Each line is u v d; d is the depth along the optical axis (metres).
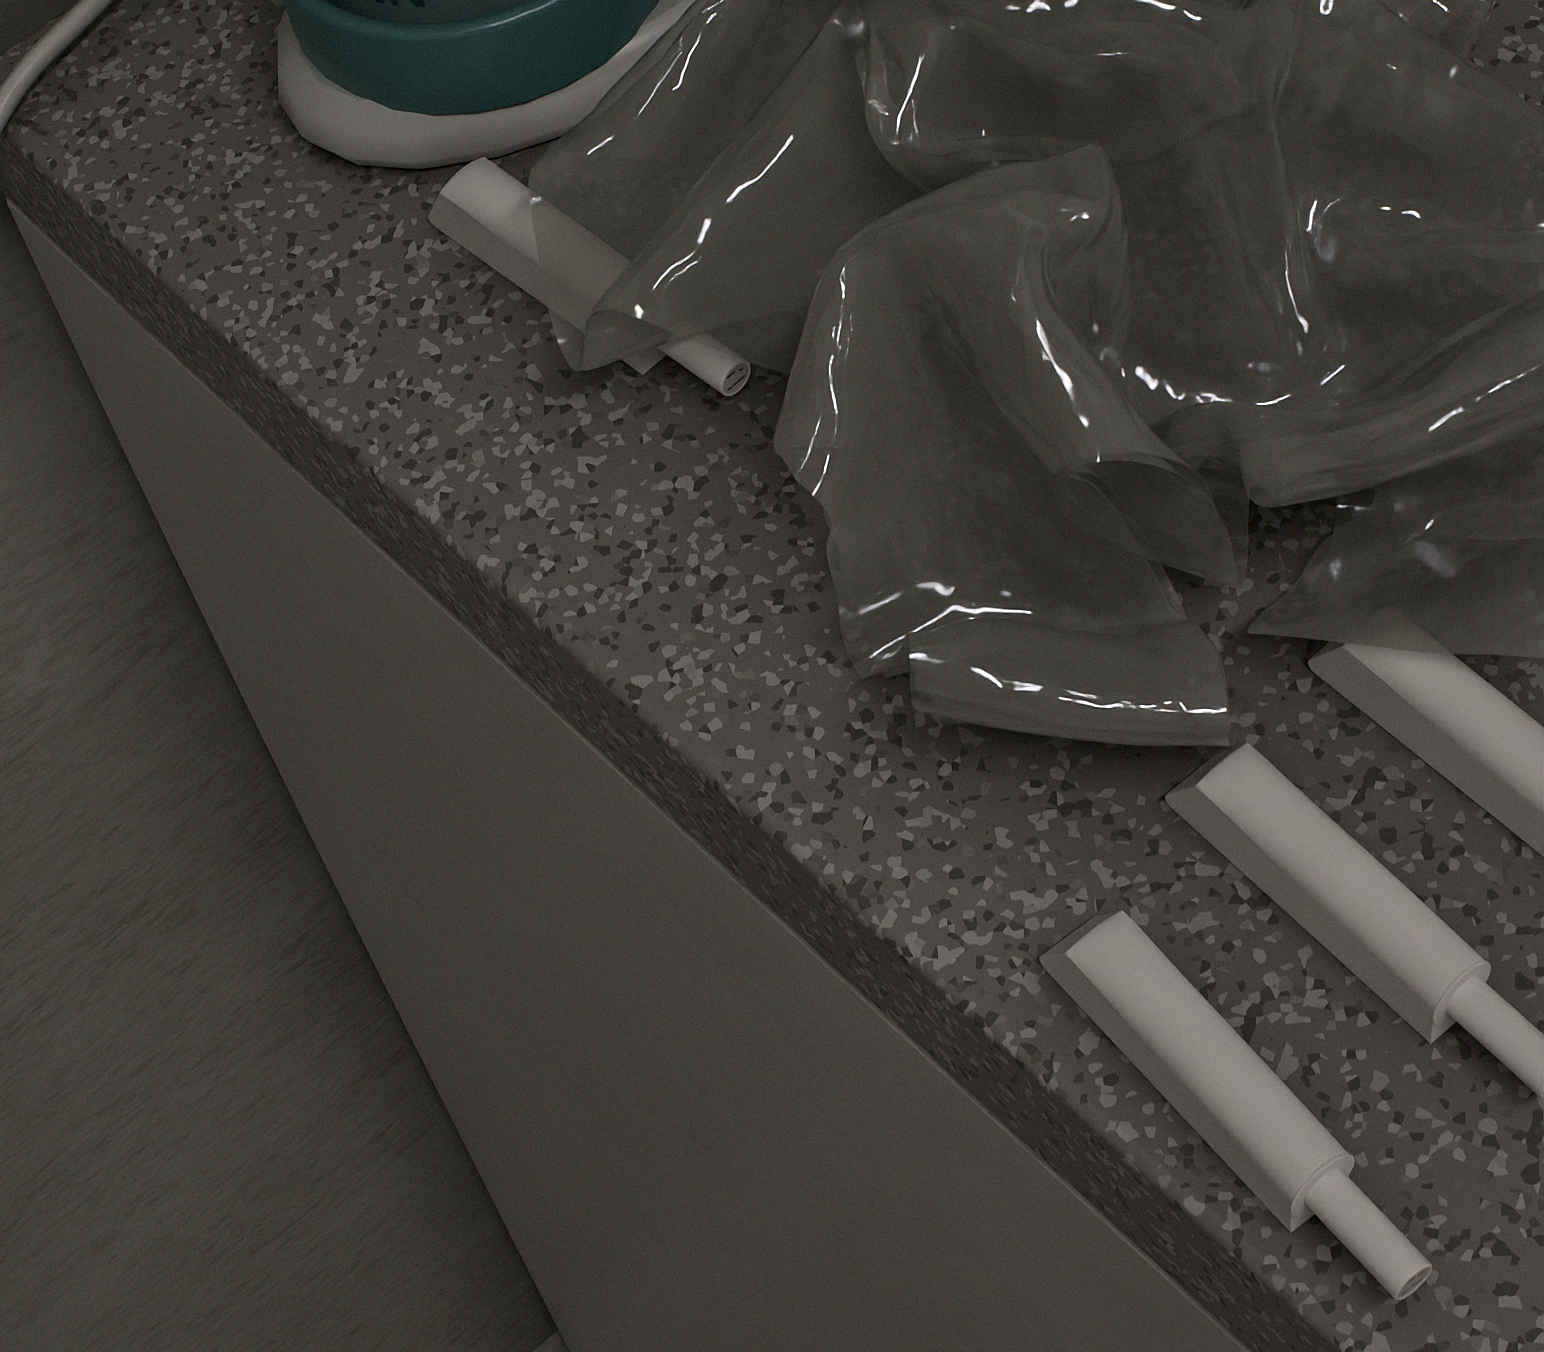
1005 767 0.575
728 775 0.582
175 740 0.950
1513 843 0.552
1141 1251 0.562
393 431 0.638
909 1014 0.579
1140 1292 0.578
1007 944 0.555
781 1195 0.779
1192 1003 0.522
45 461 0.838
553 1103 0.963
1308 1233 0.517
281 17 0.712
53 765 0.917
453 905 0.877
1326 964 0.544
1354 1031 0.536
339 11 0.653
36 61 0.702
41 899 0.950
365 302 0.659
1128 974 0.526
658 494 0.620
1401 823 0.558
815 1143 0.711
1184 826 0.563
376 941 1.034
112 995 1.006
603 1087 0.877
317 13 0.654
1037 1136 0.565
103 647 0.901
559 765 0.669
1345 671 0.566
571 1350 1.361
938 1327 0.736
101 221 0.685
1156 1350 0.596
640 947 0.722
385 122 0.668
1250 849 0.546
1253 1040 0.538
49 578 0.867
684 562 0.610
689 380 0.635
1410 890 0.550
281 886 1.035
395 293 0.659
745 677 0.594
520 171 0.674
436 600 0.664
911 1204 0.676
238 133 0.693
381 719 0.789
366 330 0.655
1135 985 0.525
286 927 1.052
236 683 0.926
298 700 0.863
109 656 0.905
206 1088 1.076
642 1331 1.141
